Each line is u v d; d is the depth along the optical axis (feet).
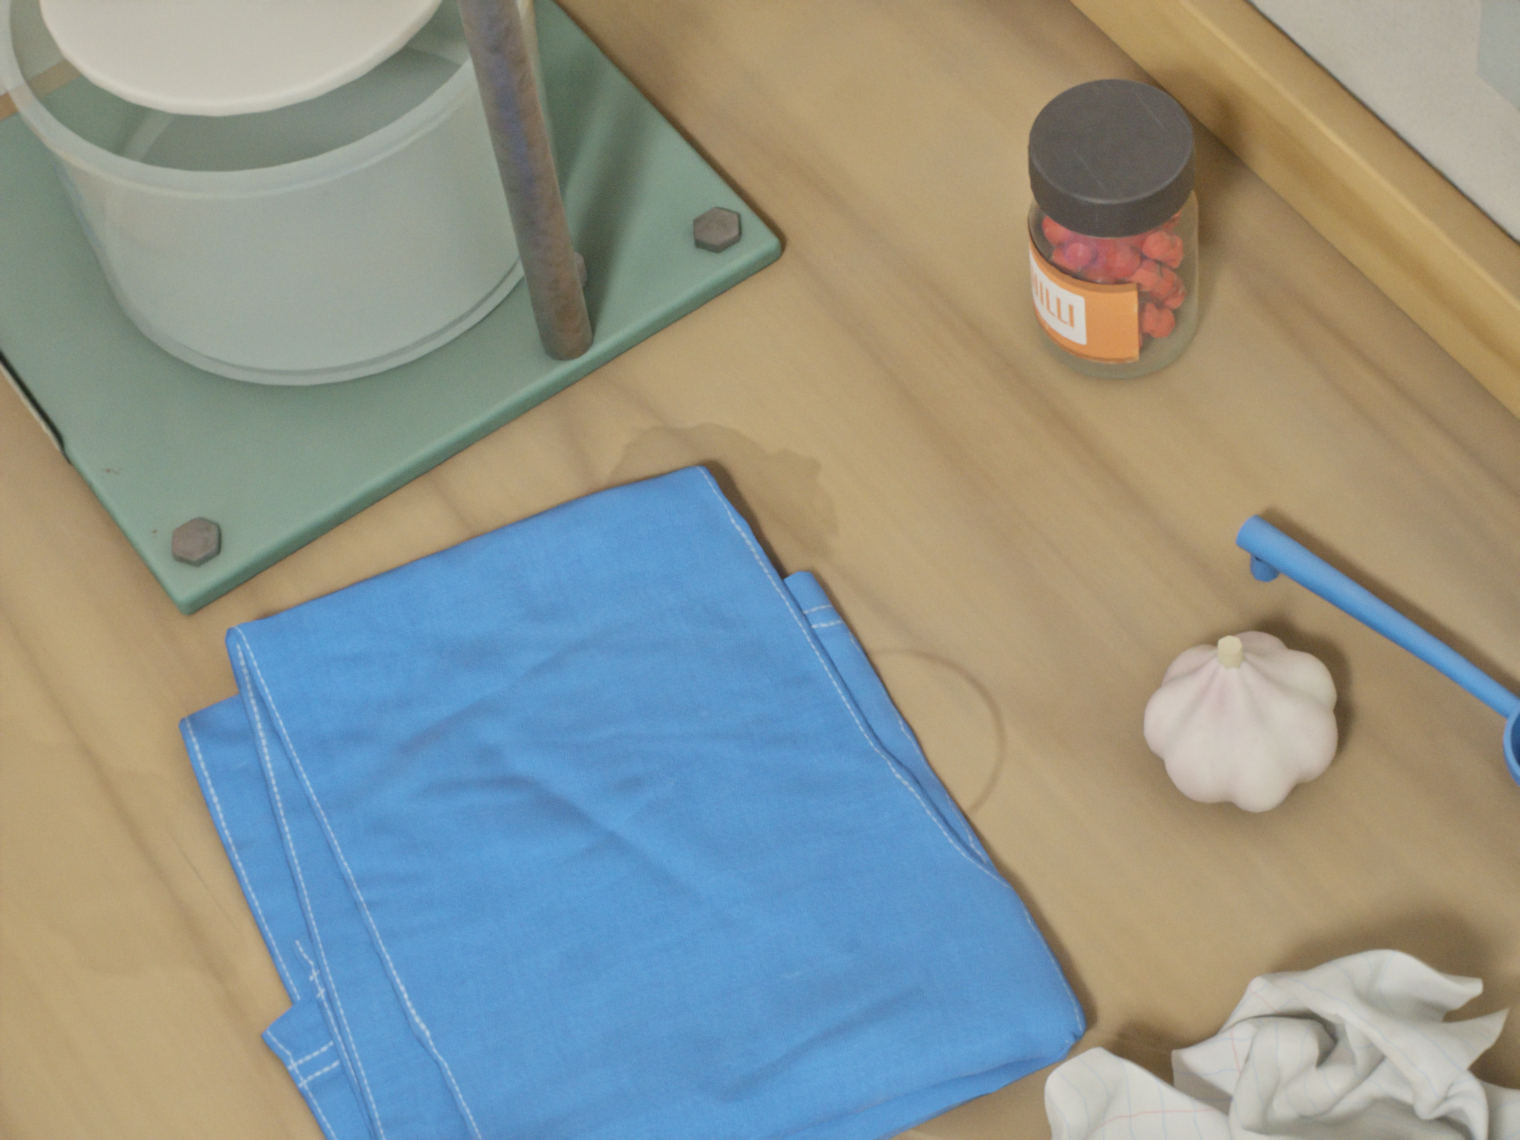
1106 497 3.514
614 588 3.463
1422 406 3.534
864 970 3.174
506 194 3.445
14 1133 3.252
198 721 3.443
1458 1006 3.008
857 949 3.192
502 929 3.246
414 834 3.332
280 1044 3.259
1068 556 3.480
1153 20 3.729
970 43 3.867
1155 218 3.393
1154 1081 3.016
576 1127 3.095
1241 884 3.258
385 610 3.460
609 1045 3.162
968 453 3.562
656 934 3.223
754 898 3.233
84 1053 3.291
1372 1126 2.944
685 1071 3.123
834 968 3.179
